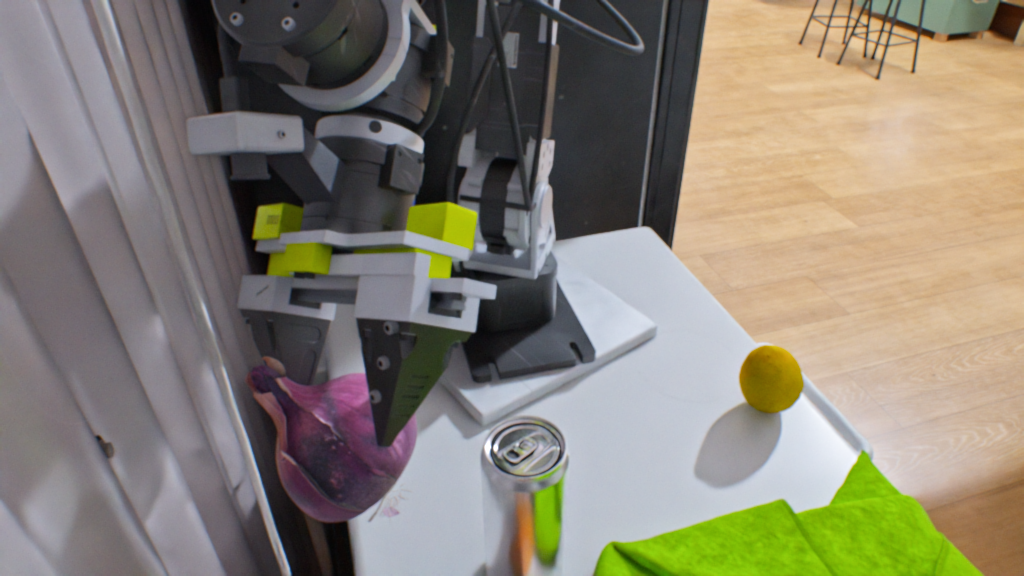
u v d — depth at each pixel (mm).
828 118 3575
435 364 323
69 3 387
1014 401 1866
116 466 367
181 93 704
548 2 555
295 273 349
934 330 2119
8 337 252
